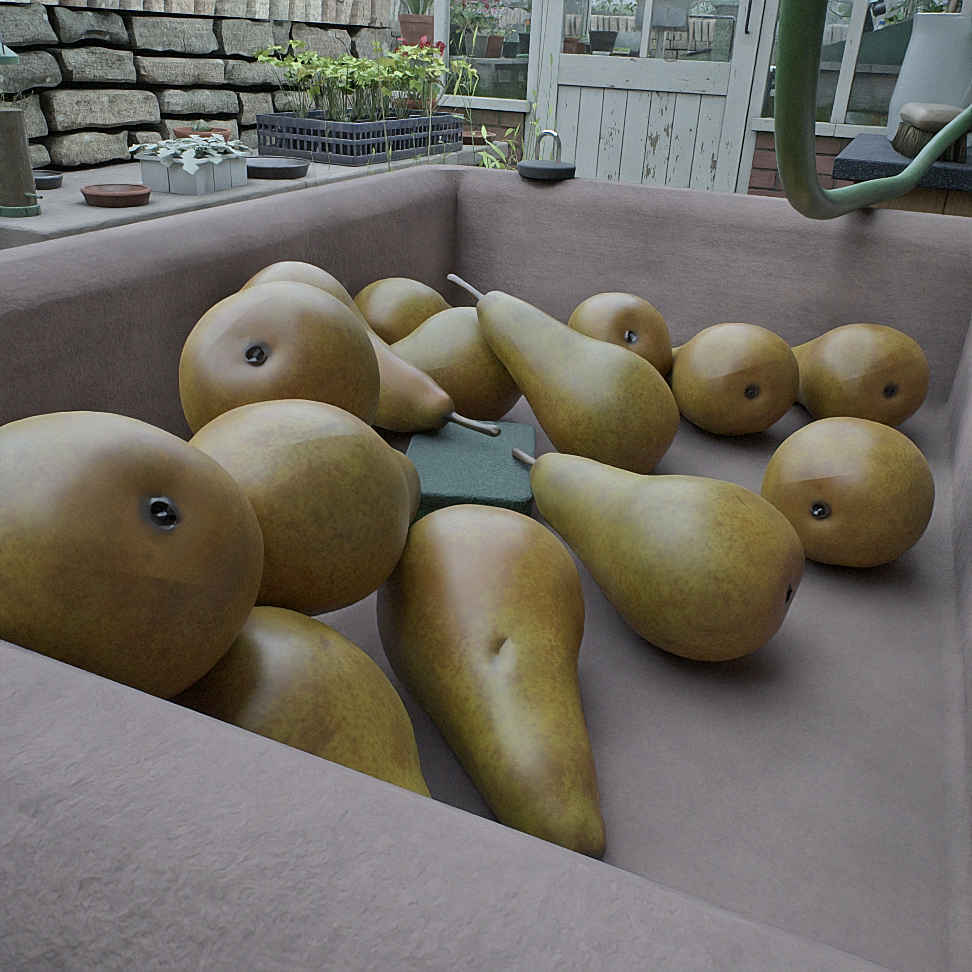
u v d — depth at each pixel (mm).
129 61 2050
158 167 1771
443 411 466
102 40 2007
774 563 329
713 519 332
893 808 299
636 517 345
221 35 2306
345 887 112
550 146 4049
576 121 3974
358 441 275
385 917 109
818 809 297
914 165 808
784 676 360
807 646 379
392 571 315
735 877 271
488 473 441
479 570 300
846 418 423
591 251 708
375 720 241
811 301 657
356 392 336
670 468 534
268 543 254
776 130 397
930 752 324
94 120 1991
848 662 370
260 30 2420
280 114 2395
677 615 331
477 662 285
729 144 3751
